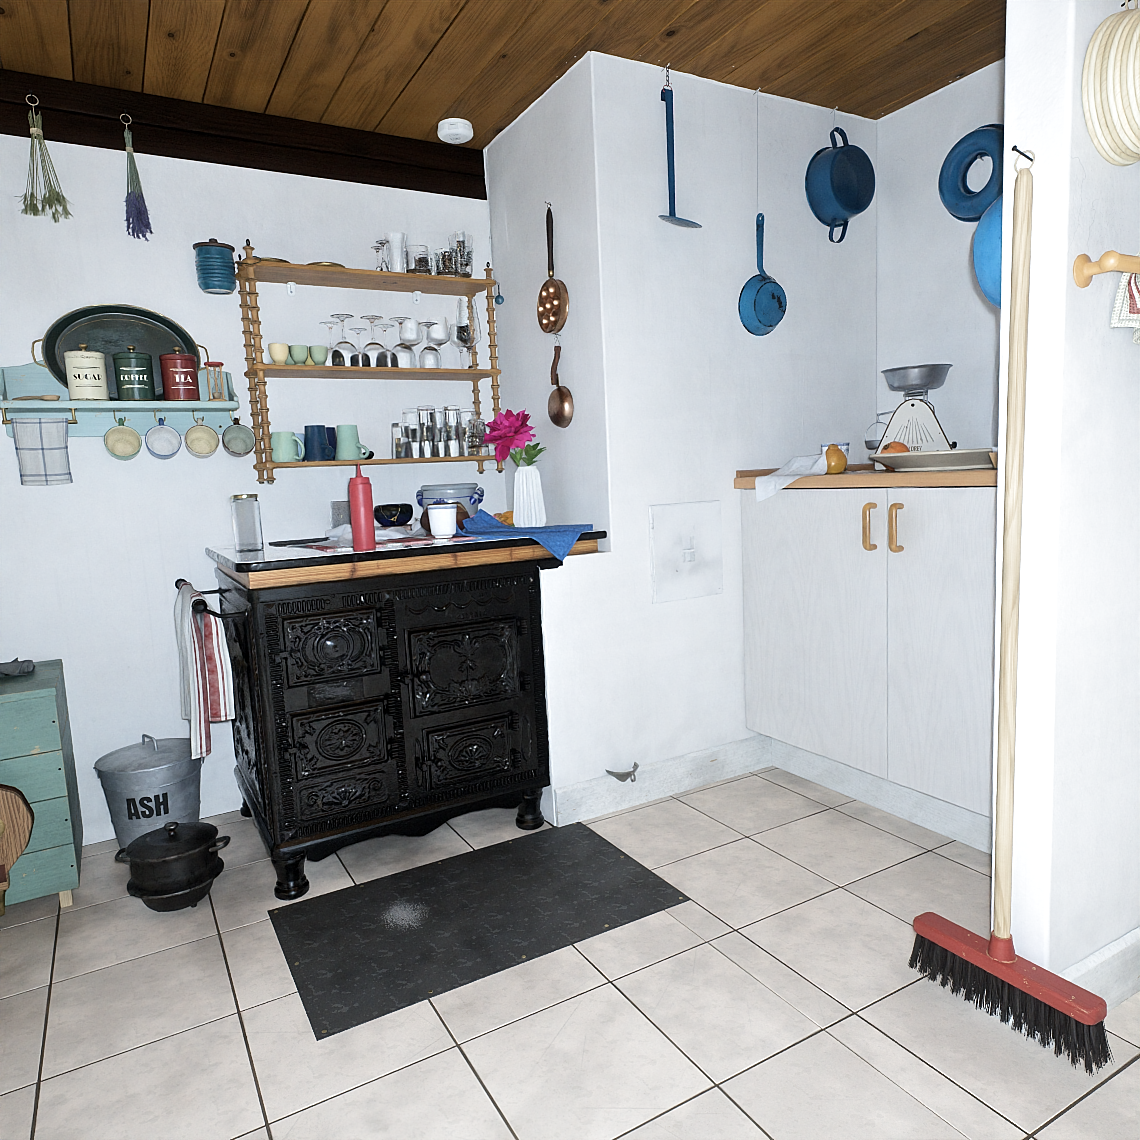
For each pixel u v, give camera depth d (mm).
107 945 1708
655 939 1629
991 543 1719
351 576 1865
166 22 1829
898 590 1934
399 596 1920
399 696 1940
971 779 1818
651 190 2156
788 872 1869
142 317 2153
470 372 2438
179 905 1796
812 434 2518
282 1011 1464
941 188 2316
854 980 1473
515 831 2152
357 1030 1403
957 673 1820
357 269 2250
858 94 2352
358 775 1904
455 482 2638
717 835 2072
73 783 2034
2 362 2026
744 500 2369
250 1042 1388
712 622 2384
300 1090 1272
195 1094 1276
